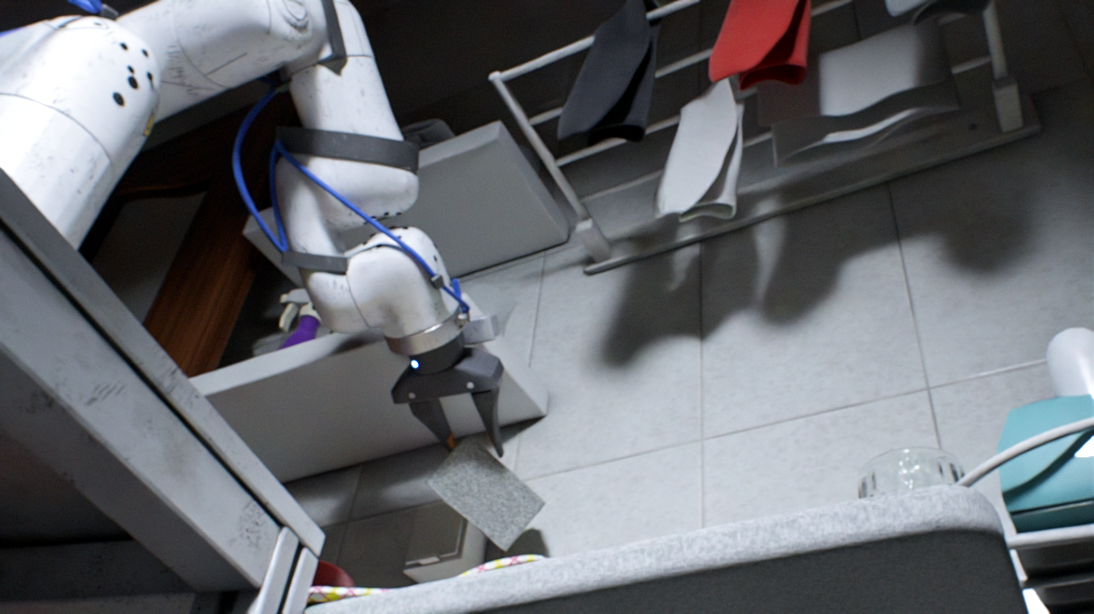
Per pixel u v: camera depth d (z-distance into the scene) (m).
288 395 1.160
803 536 0.486
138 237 2.056
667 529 0.997
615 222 1.357
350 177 0.823
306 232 0.830
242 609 0.472
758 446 1.010
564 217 1.384
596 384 1.175
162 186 1.727
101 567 0.506
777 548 0.490
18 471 0.467
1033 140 1.102
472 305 1.068
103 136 0.547
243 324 1.639
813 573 0.498
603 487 1.070
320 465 1.283
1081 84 1.122
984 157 1.119
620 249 1.292
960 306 1.006
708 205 1.054
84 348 0.369
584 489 1.081
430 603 0.569
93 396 0.371
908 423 0.948
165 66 0.752
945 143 1.141
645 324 1.202
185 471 0.424
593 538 1.033
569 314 1.279
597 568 0.530
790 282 1.135
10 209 0.336
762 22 0.902
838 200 1.183
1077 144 1.070
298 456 1.267
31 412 0.361
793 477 0.968
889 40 1.013
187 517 0.423
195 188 1.675
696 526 0.984
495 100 1.731
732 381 1.081
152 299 1.509
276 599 0.485
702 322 1.159
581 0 1.817
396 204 0.849
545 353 1.253
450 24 2.016
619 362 1.181
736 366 1.092
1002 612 0.525
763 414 1.033
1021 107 1.122
